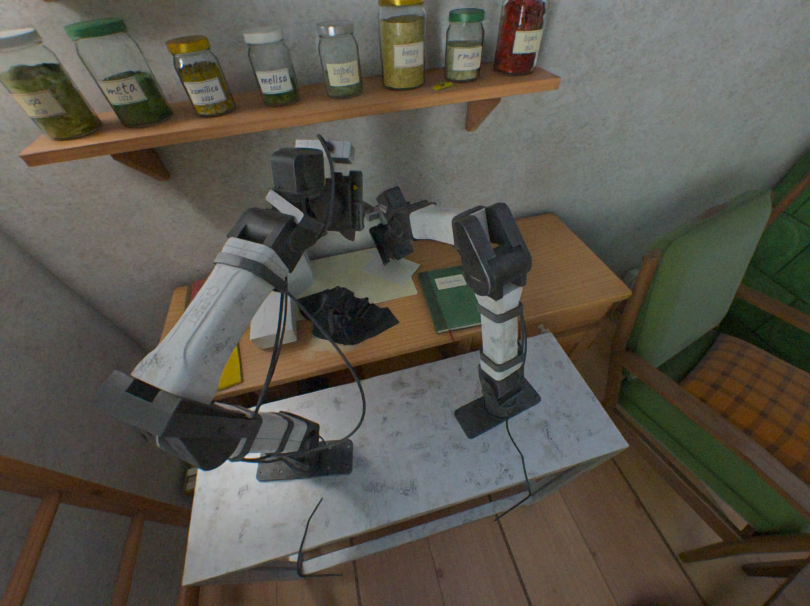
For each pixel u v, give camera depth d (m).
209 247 0.916
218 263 0.369
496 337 0.567
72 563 0.732
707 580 1.074
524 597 1.070
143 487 0.995
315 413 0.749
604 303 0.884
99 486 0.699
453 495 0.629
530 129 0.900
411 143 0.844
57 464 0.752
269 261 0.373
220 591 1.112
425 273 0.941
